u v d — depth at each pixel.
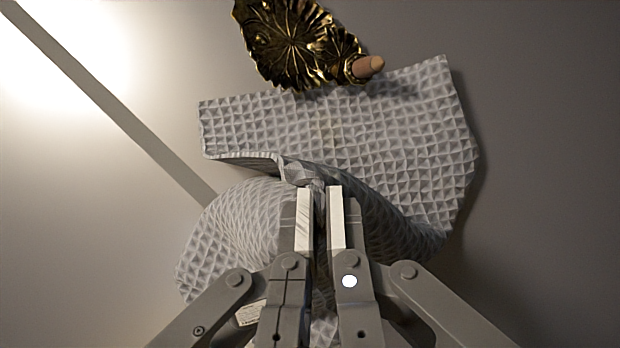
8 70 0.342
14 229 0.339
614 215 0.329
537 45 0.334
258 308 0.149
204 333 0.133
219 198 0.307
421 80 0.322
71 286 0.337
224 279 0.148
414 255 0.278
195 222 0.336
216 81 0.338
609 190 0.330
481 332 0.127
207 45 0.339
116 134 0.339
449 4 0.336
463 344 0.124
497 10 0.335
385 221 0.244
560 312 0.328
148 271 0.336
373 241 0.248
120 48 0.341
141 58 0.340
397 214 0.257
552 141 0.331
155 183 0.337
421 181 0.317
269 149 0.329
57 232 0.338
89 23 0.342
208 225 0.316
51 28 0.342
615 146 0.330
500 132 0.333
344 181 0.207
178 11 0.341
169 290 0.335
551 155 0.331
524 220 0.330
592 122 0.331
